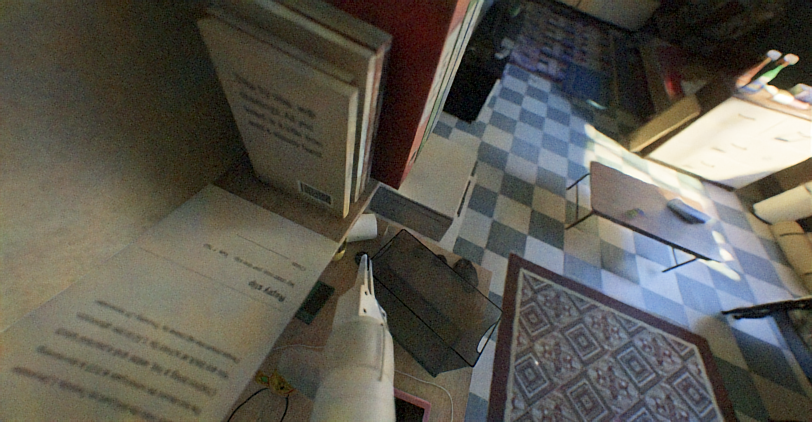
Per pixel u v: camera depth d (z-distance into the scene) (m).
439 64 0.309
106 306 0.302
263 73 0.269
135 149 0.297
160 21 0.272
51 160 0.247
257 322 0.321
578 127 3.223
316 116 0.284
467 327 0.857
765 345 2.075
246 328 0.316
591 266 2.112
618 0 5.151
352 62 0.265
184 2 0.283
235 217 0.384
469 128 2.734
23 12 0.208
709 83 2.818
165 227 0.357
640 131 3.188
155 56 0.278
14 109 0.220
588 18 5.450
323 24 0.265
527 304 1.801
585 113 3.443
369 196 0.459
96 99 0.254
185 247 0.349
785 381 1.950
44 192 0.253
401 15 0.280
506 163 2.571
